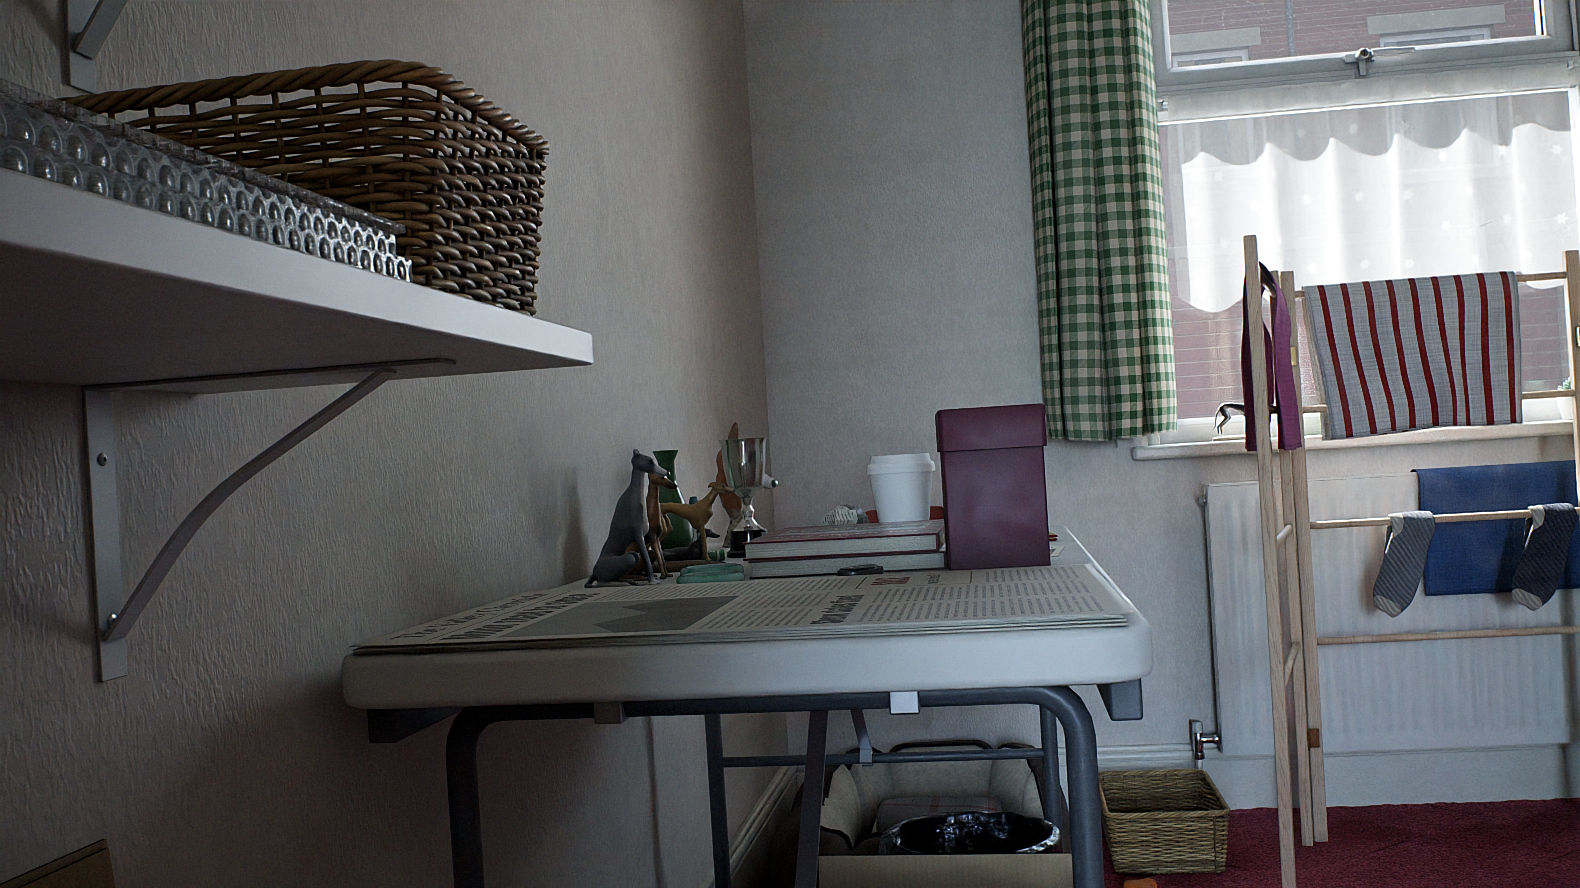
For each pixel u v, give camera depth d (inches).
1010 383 123.46
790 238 126.42
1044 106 116.58
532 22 65.52
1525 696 113.59
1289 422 93.79
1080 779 40.65
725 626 39.11
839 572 54.42
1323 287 109.37
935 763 117.45
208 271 17.68
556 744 62.62
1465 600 114.14
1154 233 116.59
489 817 54.10
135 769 32.33
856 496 125.55
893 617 38.81
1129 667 36.12
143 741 32.71
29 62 30.07
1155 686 121.60
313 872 40.27
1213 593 117.36
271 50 40.78
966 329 124.03
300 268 20.11
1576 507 106.93
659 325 87.26
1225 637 117.08
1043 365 120.17
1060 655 36.16
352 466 44.46
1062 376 117.71
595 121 75.41
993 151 123.64
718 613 42.64
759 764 80.67
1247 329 93.85
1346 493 115.58
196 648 35.16
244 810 36.86
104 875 30.32
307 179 26.53
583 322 70.93
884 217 125.12
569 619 43.49
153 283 17.06
